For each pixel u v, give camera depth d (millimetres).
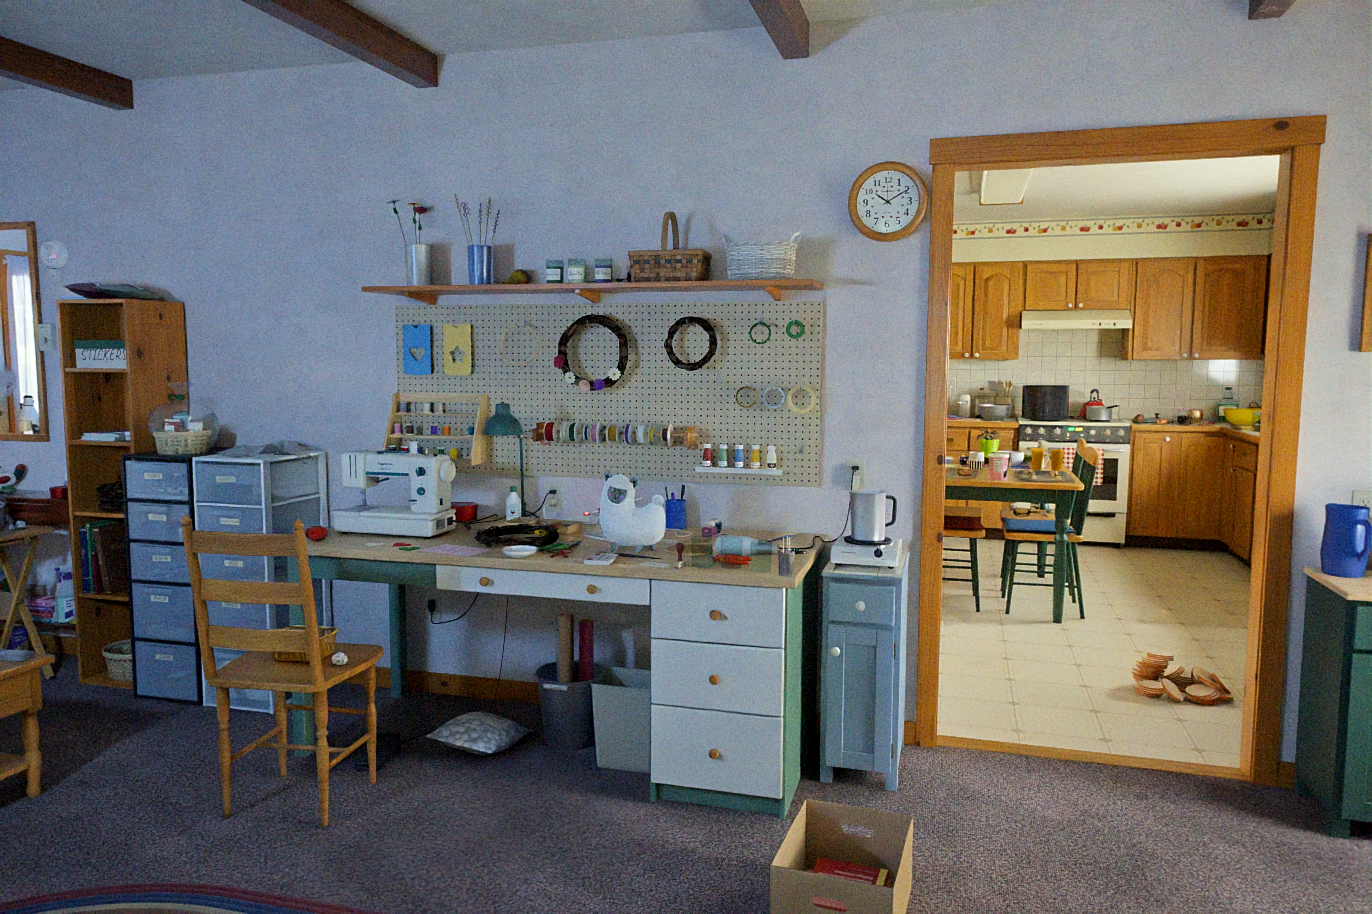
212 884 2617
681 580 2945
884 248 3423
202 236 4190
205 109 4124
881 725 3145
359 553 3244
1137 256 7242
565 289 3534
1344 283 3057
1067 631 5036
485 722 3437
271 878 2645
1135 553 7040
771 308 3528
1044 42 3221
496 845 2820
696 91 3550
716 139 3547
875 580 3124
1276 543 3165
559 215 3740
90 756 3444
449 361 3874
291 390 4144
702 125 3556
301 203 4043
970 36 3281
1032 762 3412
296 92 3998
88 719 3789
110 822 2962
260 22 3459
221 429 4260
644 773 3304
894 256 3416
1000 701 4010
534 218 3769
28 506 4340
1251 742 3258
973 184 5941
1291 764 3219
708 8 3286
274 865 2712
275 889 2591
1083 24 3185
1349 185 3029
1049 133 3227
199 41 3676
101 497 4105
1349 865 2747
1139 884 2634
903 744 3546
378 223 3955
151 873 2673
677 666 3007
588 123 3673
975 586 5399
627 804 3077
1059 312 7433
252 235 4122
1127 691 4141
